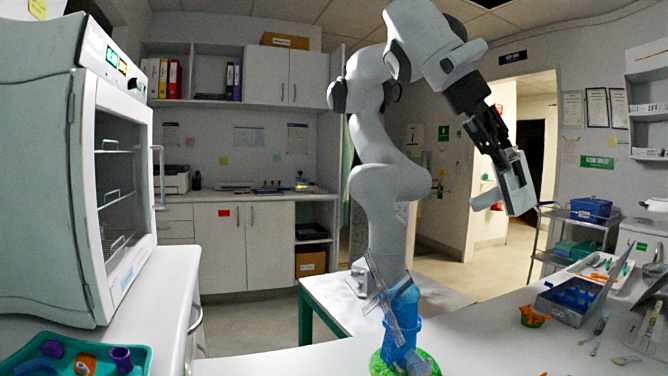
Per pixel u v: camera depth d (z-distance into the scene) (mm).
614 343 293
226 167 2570
